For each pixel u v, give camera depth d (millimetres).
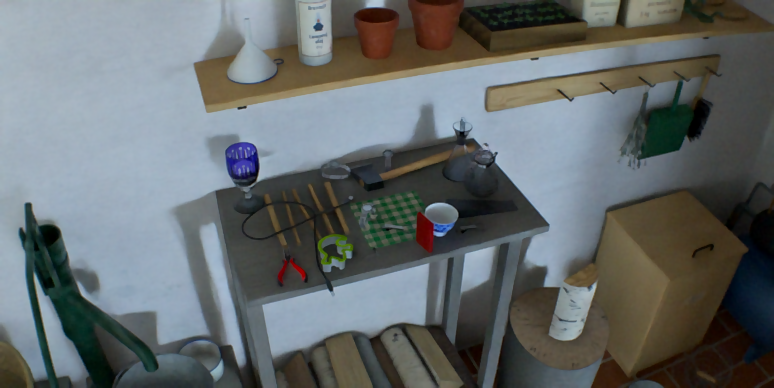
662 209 2524
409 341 2439
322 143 1894
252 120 1767
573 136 2244
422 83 1893
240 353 2296
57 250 1611
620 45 1747
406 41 1687
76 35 1442
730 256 2301
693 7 1955
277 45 1662
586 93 2113
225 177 1843
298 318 2292
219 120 1730
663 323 2416
